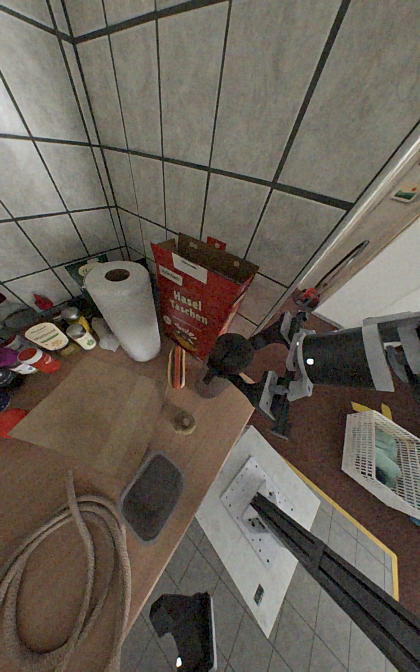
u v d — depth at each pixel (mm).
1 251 262
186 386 387
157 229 315
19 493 237
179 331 392
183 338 404
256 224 191
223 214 210
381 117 98
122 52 167
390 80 89
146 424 320
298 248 177
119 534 216
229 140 157
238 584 430
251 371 1413
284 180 149
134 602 190
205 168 189
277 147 138
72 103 223
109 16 154
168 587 652
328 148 120
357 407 1300
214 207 212
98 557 209
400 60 84
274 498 540
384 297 1462
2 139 199
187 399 367
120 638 164
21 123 202
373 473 840
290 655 579
